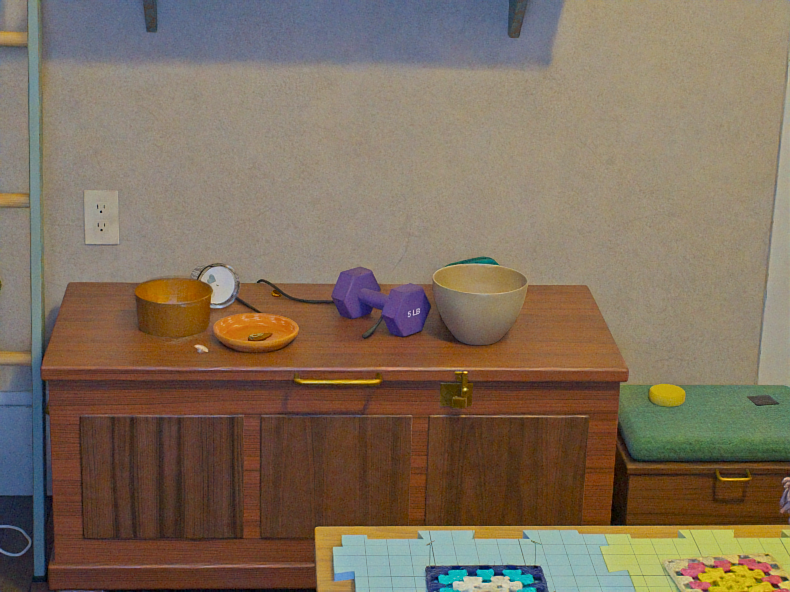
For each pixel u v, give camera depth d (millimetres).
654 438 3595
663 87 3778
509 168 3816
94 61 3691
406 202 3827
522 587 2015
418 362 3398
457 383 3402
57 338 3466
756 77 3783
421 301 3528
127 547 3475
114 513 3445
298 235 3836
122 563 3484
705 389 3839
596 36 3735
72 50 3681
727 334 3967
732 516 3642
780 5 3737
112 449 3402
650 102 3787
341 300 3578
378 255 3861
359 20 3696
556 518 3503
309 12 3684
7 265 3820
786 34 3757
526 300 3742
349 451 3432
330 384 3332
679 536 2157
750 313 3954
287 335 3490
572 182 3834
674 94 3785
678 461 3617
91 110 3724
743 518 3645
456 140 3789
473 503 3482
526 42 3731
